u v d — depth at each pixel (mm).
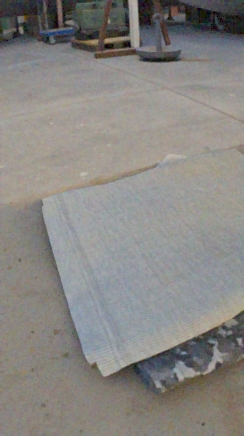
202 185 378
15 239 359
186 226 324
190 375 201
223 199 365
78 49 3300
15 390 212
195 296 248
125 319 242
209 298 242
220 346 221
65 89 1825
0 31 6523
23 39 5329
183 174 393
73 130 1266
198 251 290
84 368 228
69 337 253
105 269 299
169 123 1274
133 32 2652
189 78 1912
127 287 272
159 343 221
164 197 360
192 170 396
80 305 268
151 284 269
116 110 1438
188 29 5050
